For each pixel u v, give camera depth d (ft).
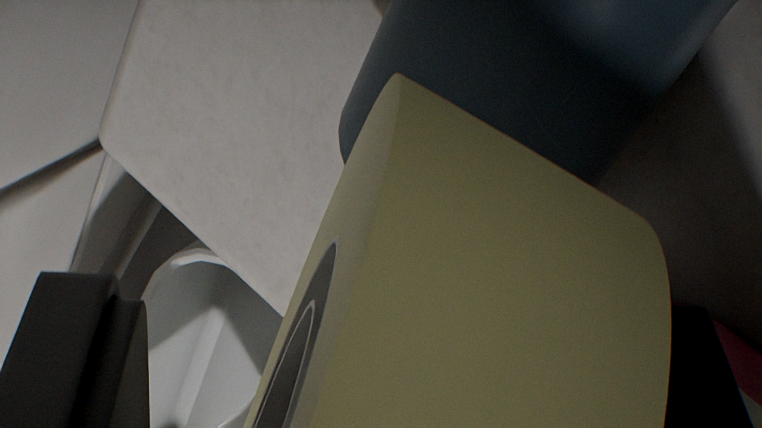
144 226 1.608
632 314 0.250
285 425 0.273
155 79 1.236
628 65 0.822
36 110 1.463
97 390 0.263
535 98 0.845
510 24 0.826
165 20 1.210
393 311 0.233
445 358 0.233
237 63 1.182
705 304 1.012
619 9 0.792
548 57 0.825
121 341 0.277
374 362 0.230
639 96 0.848
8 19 1.318
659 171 1.001
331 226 0.330
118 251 1.568
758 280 0.983
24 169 1.511
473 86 0.860
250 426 0.371
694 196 0.992
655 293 0.257
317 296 0.341
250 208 1.222
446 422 0.229
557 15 0.807
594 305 0.248
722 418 0.247
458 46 0.857
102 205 1.740
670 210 1.006
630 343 0.246
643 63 0.823
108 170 1.700
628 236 0.269
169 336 1.889
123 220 1.821
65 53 1.450
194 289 1.877
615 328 0.246
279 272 1.226
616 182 1.024
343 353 0.229
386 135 0.268
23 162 1.501
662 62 0.828
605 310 0.248
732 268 0.992
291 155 1.181
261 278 1.239
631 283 0.256
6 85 1.382
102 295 0.283
